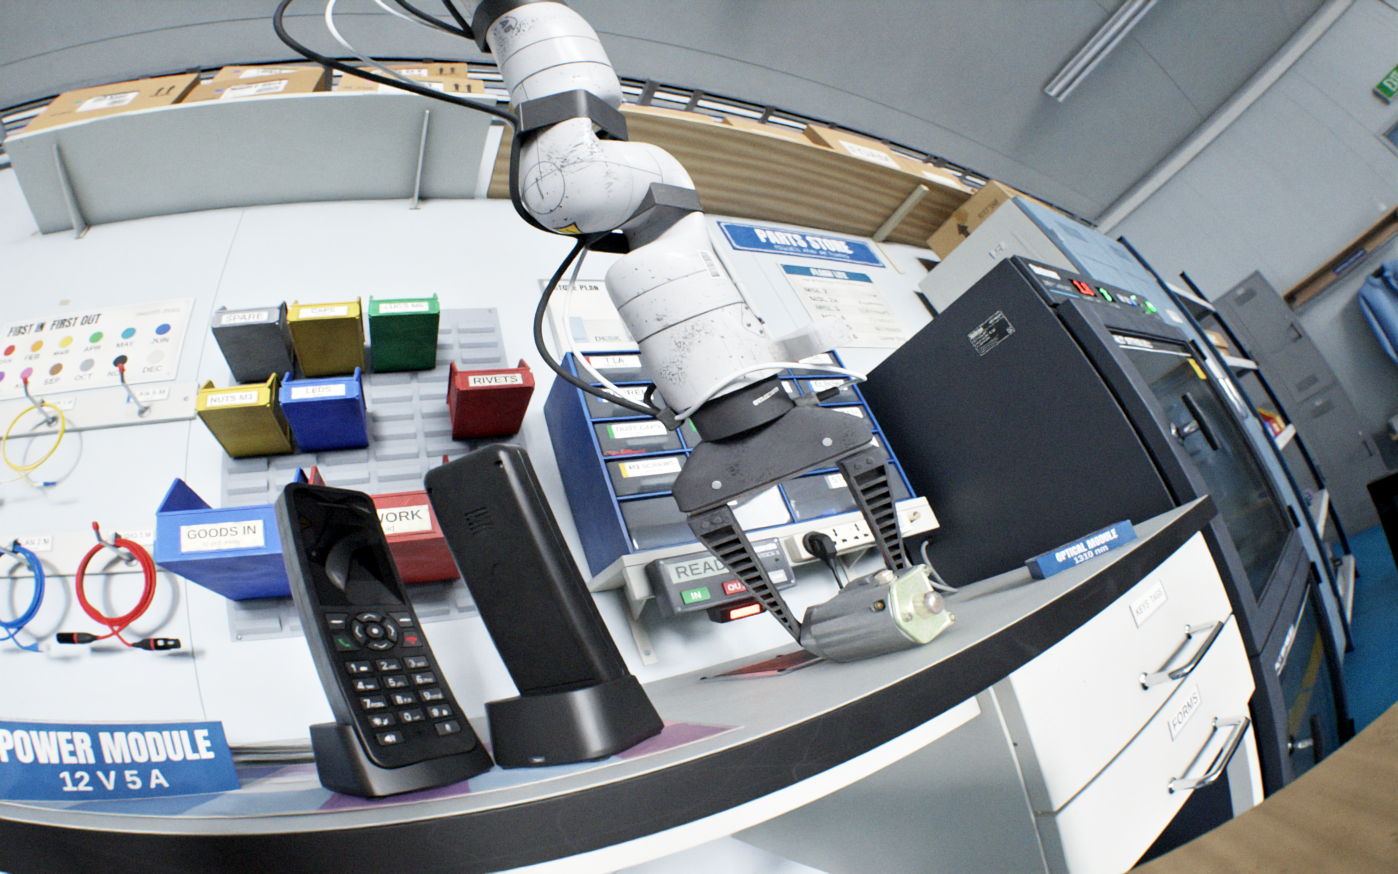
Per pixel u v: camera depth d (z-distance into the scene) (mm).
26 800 81
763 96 1928
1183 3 1308
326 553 230
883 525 345
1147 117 2200
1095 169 2676
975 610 389
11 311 589
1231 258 2406
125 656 468
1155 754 254
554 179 289
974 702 268
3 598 405
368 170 963
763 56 1723
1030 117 2201
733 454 338
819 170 1316
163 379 680
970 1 1485
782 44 1675
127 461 599
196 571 428
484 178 1196
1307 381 1864
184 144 705
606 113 300
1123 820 216
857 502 359
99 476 568
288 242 908
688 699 375
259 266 857
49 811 81
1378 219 1305
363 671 195
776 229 1462
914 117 2153
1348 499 1652
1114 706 265
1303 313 2034
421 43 1339
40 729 108
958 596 608
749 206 1404
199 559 398
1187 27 1464
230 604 571
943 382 817
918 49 1748
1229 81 1815
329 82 1023
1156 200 2774
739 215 1431
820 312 1305
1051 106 2122
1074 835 203
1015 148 2435
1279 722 344
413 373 856
